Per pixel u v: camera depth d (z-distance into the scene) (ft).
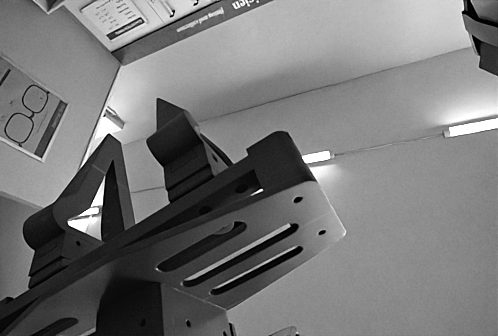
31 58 6.692
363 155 7.665
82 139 7.542
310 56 8.416
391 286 5.992
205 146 0.366
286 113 9.588
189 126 0.363
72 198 0.447
